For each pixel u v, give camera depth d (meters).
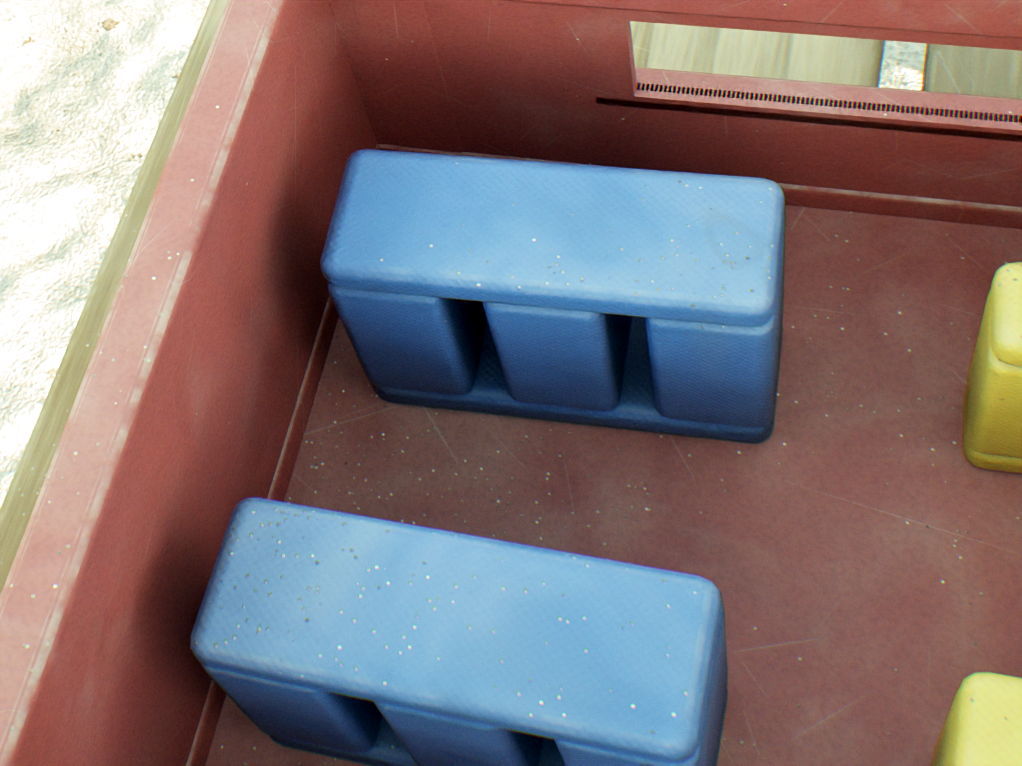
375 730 0.357
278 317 0.393
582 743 0.299
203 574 0.364
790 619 0.370
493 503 0.398
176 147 0.352
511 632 0.308
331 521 0.326
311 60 0.395
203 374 0.351
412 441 0.410
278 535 0.326
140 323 0.328
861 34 0.367
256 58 0.363
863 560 0.375
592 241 0.352
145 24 1.105
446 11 0.395
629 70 0.398
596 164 0.437
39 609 0.297
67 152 1.055
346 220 0.366
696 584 0.307
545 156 0.440
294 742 0.365
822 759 0.352
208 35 0.520
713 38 0.486
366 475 0.407
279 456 0.404
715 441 0.397
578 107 0.417
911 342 0.403
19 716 0.287
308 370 0.417
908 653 0.362
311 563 0.322
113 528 0.313
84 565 0.303
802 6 0.361
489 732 0.310
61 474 0.312
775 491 0.387
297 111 0.391
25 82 1.094
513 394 0.396
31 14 1.128
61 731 0.301
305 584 0.320
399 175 0.370
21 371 0.967
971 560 0.371
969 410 0.373
